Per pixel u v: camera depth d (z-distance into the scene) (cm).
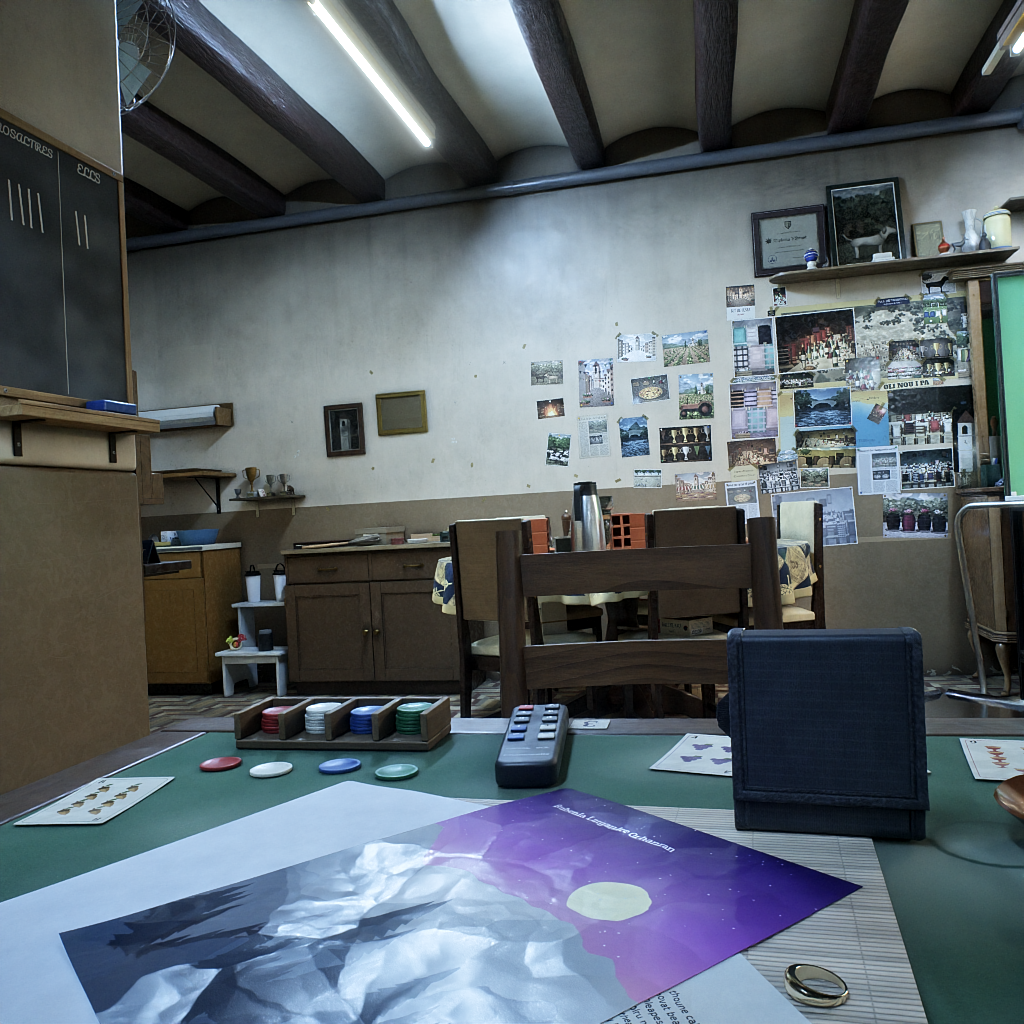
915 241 424.8
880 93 428.4
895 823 43.7
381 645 451.1
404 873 42.3
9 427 144.8
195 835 50.7
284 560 510.1
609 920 36.5
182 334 525.9
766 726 45.1
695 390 453.9
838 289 436.7
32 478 149.1
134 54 210.2
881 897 37.6
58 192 157.9
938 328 426.1
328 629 458.8
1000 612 375.1
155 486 183.7
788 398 442.9
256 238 514.0
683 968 32.4
